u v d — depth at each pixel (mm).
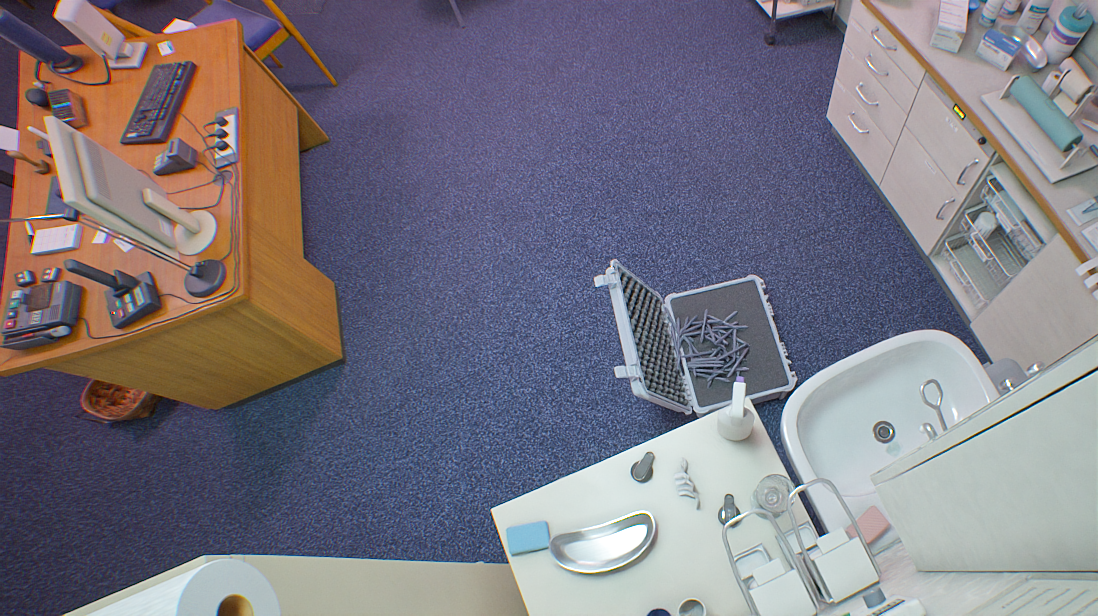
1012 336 2050
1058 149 1630
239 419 2280
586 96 2906
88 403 2210
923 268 2516
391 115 2907
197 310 1654
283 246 2078
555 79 2962
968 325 2397
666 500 1325
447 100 2931
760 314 2268
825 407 1545
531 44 3080
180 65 2040
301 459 2216
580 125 2830
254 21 2558
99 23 1990
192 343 1808
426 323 2437
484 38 3118
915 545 788
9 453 2231
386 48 3123
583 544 1287
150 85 2000
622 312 1851
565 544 1286
